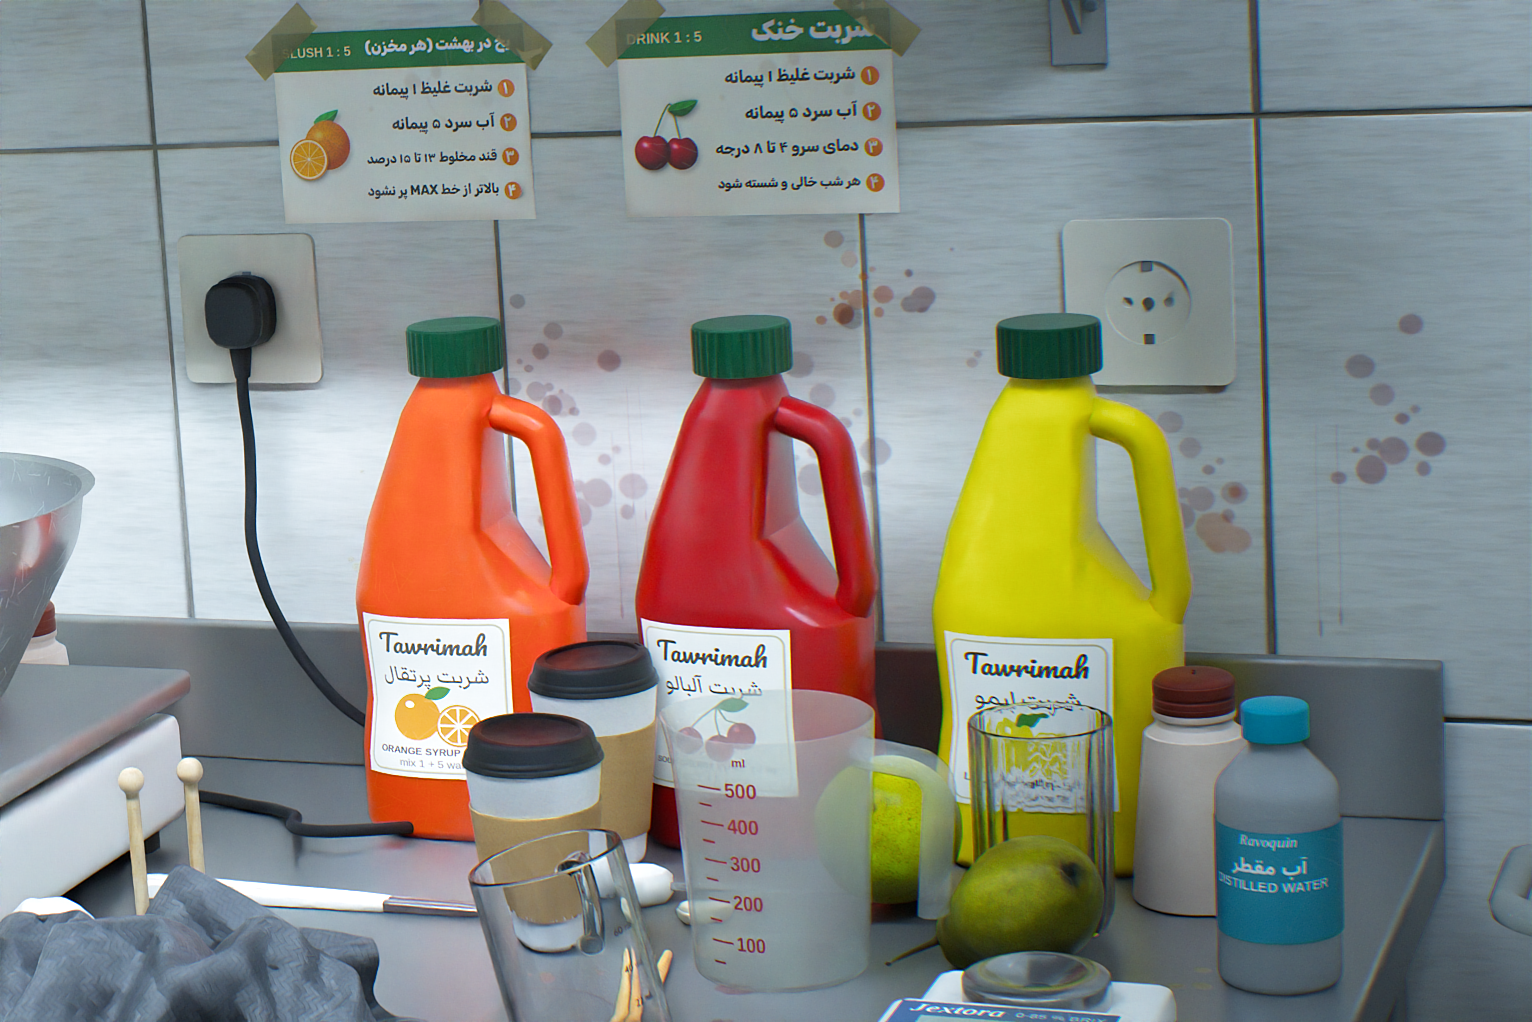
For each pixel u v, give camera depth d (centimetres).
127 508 210.6
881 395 188.6
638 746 181.0
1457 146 172.9
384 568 189.2
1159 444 172.4
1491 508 175.3
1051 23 180.5
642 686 180.4
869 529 180.3
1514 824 177.7
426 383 188.2
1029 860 158.6
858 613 180.2
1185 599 173.3
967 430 186.8
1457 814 178.9
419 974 169.8
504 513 190.7
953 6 183.0
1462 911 179.6
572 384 196.4
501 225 196.6
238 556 207.8
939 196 185.2
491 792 167.8
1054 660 173.1
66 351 210.5
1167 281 180.4
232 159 203.3
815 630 178.9
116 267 207.9
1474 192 172.9
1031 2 181.1
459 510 186.9
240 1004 155.0
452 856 187.4
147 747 189.8
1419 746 178.1
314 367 202.9
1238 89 177.2
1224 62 177.3
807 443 180.2
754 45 188.0
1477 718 177.6
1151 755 168.6
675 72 190.2
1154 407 182.1
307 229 201.9
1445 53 172.4
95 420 210.4
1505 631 176.1
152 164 205.7
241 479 206.8
